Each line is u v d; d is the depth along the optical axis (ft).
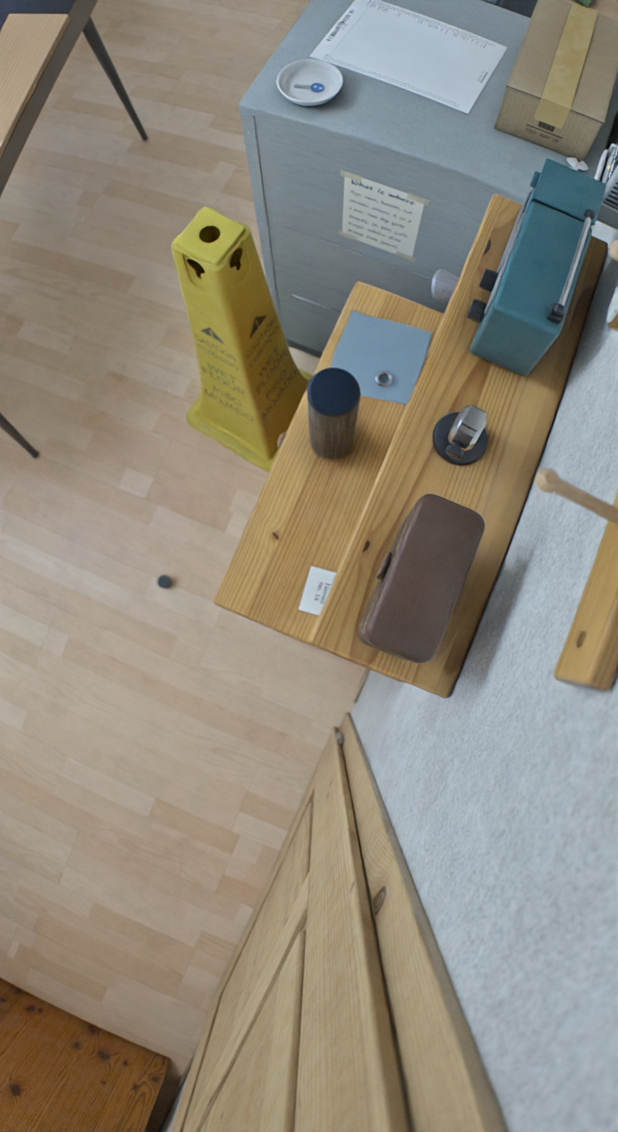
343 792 3.490
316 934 2.327
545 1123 0.677
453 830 1.698
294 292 5.400
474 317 2.377
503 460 2.516
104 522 6.455
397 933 1.571
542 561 1.968
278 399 5.826
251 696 6.271
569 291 2.146
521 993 0.926
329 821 3.474
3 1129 4.080
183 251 3.600
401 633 1.972
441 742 2.277
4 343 6.674
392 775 2.891
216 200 6.840
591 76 2.920
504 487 2.504
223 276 3.666
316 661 6.304
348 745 4.758
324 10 3.375
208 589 6.381
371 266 4.545
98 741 6.227
